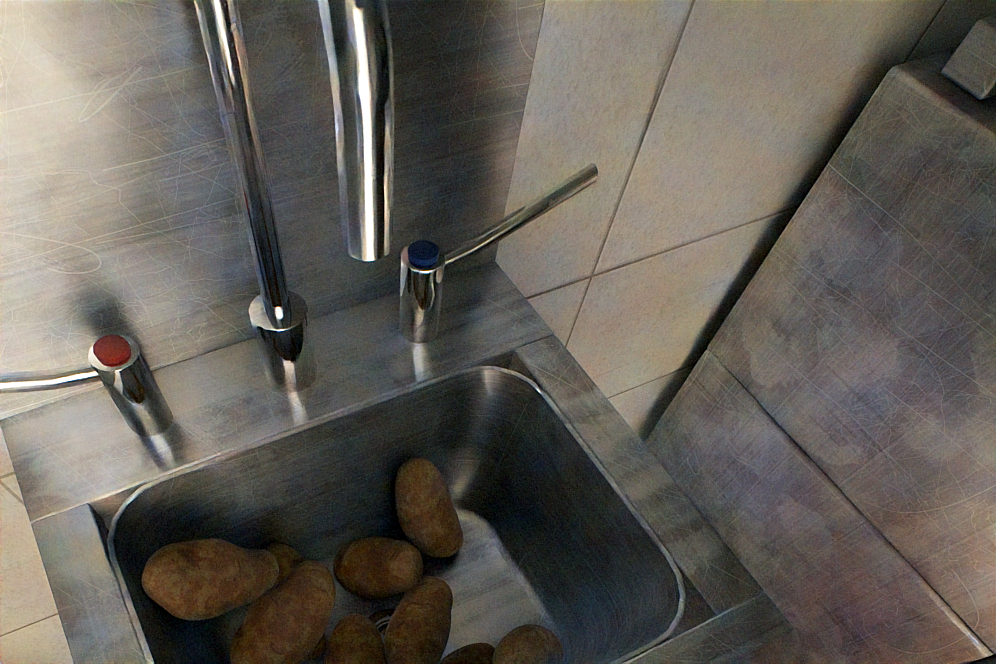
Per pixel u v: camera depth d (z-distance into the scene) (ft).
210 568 1.156
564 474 1.292
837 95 1.519
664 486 1.170
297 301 1.114
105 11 0.755
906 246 1.501
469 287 1.377
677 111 1.340
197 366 1.259
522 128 1.206
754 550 2.377
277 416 1.212
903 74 1.372
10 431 1.178
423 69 0.981
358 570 1.412
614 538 1.223
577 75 1.161
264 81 0.896
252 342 1.290
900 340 1.601
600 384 2.259
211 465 1.171
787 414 1.995
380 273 1.296
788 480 2.099
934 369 1.558
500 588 1.611
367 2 0.416
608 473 1.183
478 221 1.294
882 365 1.667
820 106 1.526
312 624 1.266
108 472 1.146
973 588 1.697
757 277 1.889
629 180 1.452
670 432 2.523
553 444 1.288
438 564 1.635
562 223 1.474
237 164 0.848
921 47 1.507
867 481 1.844
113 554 1.078
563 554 1.410
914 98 1.369
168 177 0.949
